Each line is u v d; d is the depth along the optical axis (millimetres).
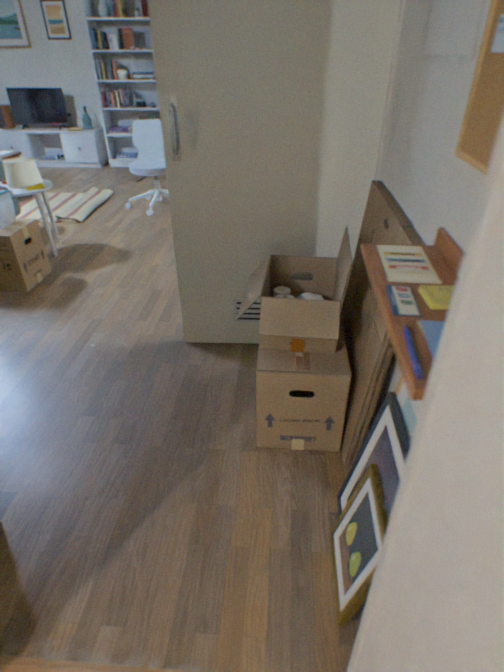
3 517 1474
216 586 1283
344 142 1766
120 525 1449
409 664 396
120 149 6091
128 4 5177
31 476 1616
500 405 253
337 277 1700
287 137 1764
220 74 1652
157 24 1573
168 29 1580
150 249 3465
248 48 1603
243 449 1724
